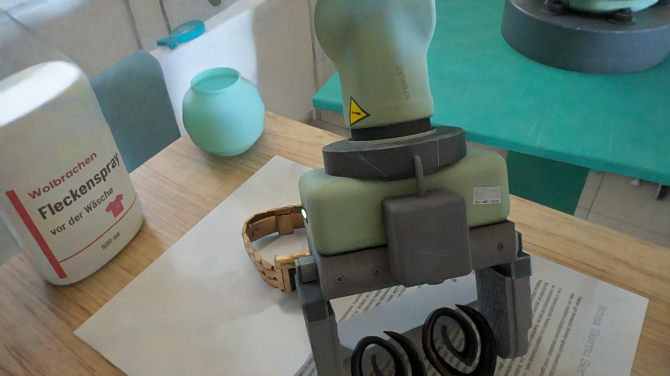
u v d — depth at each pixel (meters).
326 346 0.243
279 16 1.657
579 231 0.363
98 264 0.356
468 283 0.306
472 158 0.235
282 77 1.783
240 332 0.315
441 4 0.654
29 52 1.672
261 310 0.327
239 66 1.578
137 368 0.300
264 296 0.335
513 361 0.291
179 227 0.388
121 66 1.239
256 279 0.346
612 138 0.428
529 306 0.257
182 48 1.349
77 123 0.307
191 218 0.394
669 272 0.331
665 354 0.289
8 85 0.304
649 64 0.506
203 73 1.460
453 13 0.631
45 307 0.338
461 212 0.212
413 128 0.233
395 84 0.225
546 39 0.510
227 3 1.852
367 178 0.228
